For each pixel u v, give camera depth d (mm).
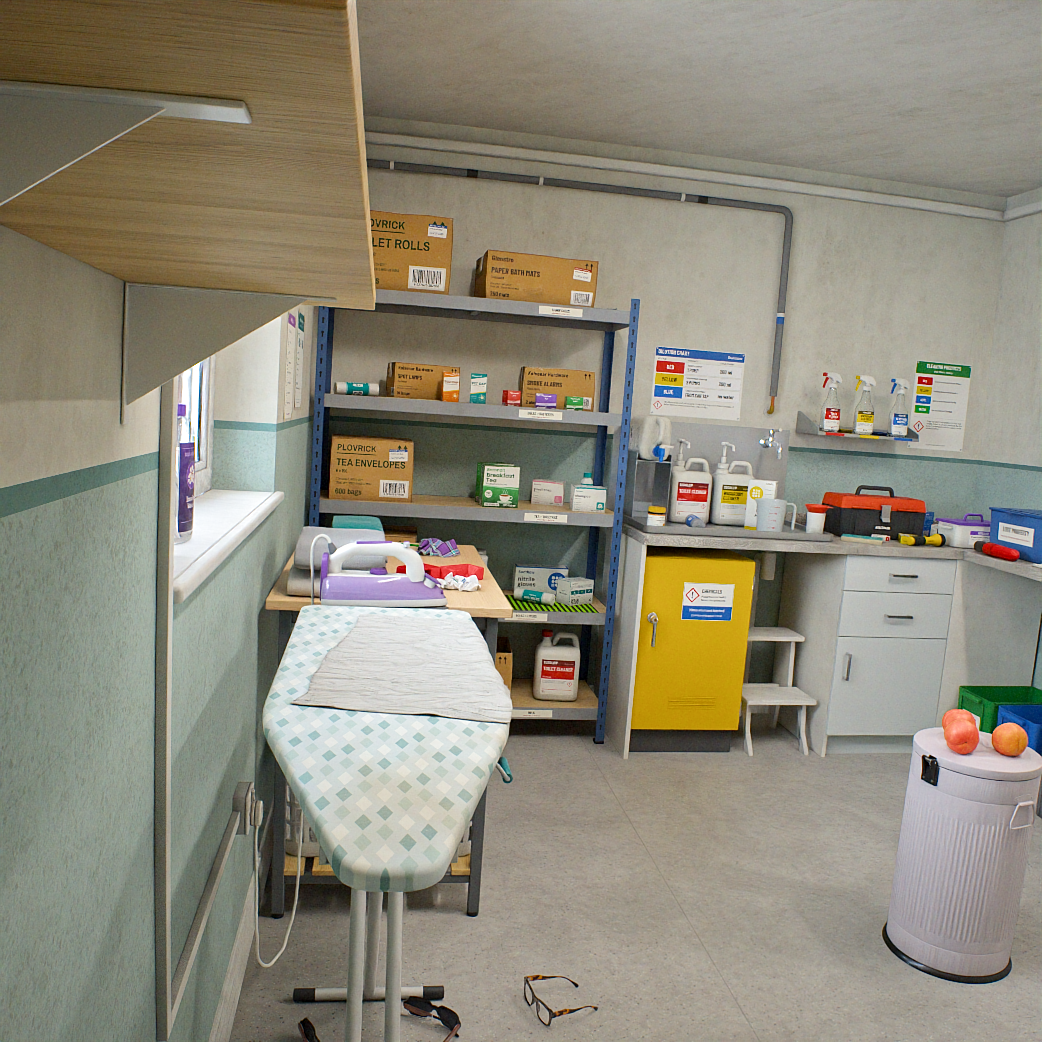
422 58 3021
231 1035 1862
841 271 4078
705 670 3634
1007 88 2854
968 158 3627
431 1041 1896
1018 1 2266
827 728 3717
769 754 3747
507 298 3499
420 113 3618
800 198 4006
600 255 3904
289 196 481
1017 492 4022
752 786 3400
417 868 874
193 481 1545
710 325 4018
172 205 522
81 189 490
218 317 962
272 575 2478
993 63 2672
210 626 1556
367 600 2002
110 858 982
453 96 3388
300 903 2393
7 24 260
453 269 3817
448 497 3867
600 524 3628
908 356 4181
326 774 1076
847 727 3731
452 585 2447
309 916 2335
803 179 3997
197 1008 1549
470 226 3805
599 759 3574
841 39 2614
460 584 2442
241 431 2376
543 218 3847
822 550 3589
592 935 2344
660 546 3844
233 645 1829
